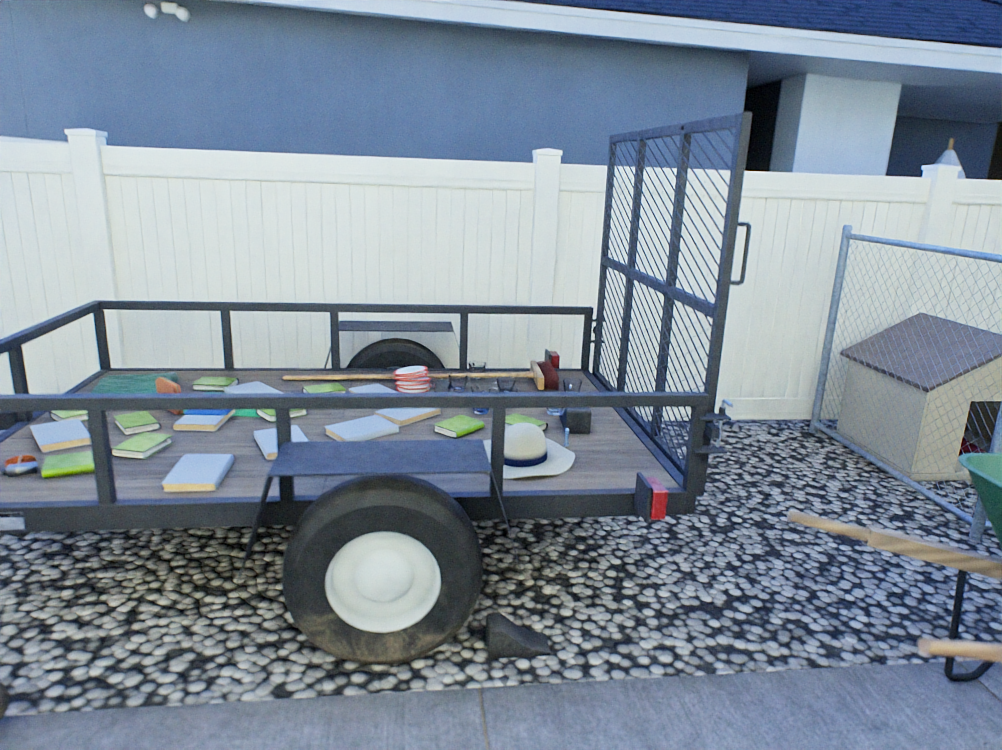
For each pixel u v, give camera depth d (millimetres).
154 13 6385
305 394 2106
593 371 3723
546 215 3824
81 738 1860
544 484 2360
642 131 2938
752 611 2511
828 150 7779
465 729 1934
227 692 2037
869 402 3964
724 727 1975
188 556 2728
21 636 2244
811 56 6635
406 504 1998
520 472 2424
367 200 3739
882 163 7895
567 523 3093
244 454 2513
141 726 1906
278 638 2276
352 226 3766
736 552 2905
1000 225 4225
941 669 2249
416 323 3791
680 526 3104
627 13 6148
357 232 3778
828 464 3852
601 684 2123
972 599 2638
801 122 7657
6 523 2080
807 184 3995
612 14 6148
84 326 3739
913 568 2836
